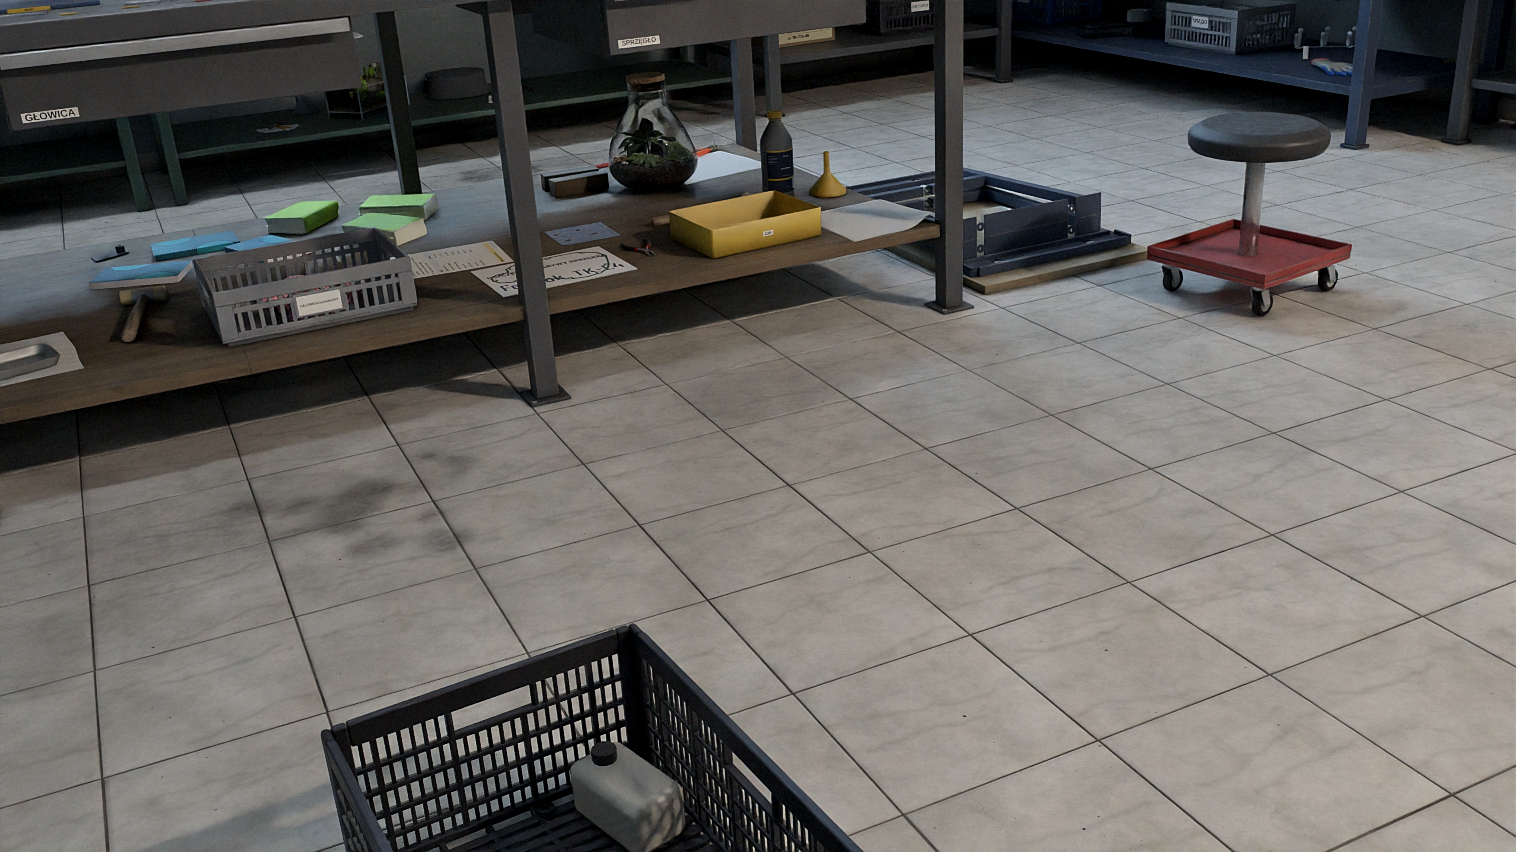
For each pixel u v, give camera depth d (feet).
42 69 7.805
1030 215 12.304
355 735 5.215
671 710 5.540
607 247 10.915
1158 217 13.406
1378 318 10.544
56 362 9.058
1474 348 9.882
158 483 9.019
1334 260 10.892
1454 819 5.425
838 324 11.102
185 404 10.290
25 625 7.431
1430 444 8.496
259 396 10.355
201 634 7.243
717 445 9.076
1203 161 15.344
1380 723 6.005
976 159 16.034
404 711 5.290
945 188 10.844
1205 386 9.523
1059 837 5.457
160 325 9.733
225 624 7.323
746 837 5.170
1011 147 16.496
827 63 21.679
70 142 16.989
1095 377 9.782
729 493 8.417
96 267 11.215
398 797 5.416
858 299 11.646
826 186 11.952
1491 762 5.726
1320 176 14.474
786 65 21.389
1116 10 22.060
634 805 5.334
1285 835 5.396
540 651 6.909
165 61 8.064
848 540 7.788
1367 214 13.103
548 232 11.413
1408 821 5.429
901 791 5.767
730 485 8.518
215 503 8.693
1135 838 5.428
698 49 20.683
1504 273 11.333
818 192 11.957
